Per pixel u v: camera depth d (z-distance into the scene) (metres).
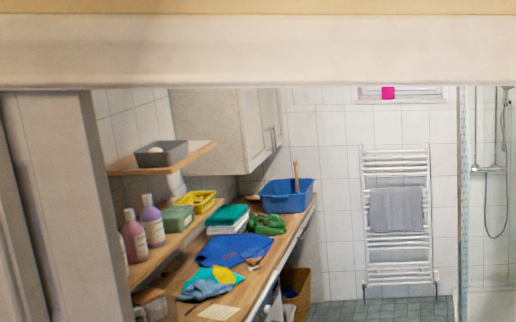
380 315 4.050
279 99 3.729
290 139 3.872
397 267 4.135
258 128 3.279
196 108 2.946
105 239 1.021
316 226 4.048
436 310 4.121
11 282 0.963
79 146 0.971
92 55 0.874
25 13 0.845
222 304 2.486
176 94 2.915
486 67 0.947
